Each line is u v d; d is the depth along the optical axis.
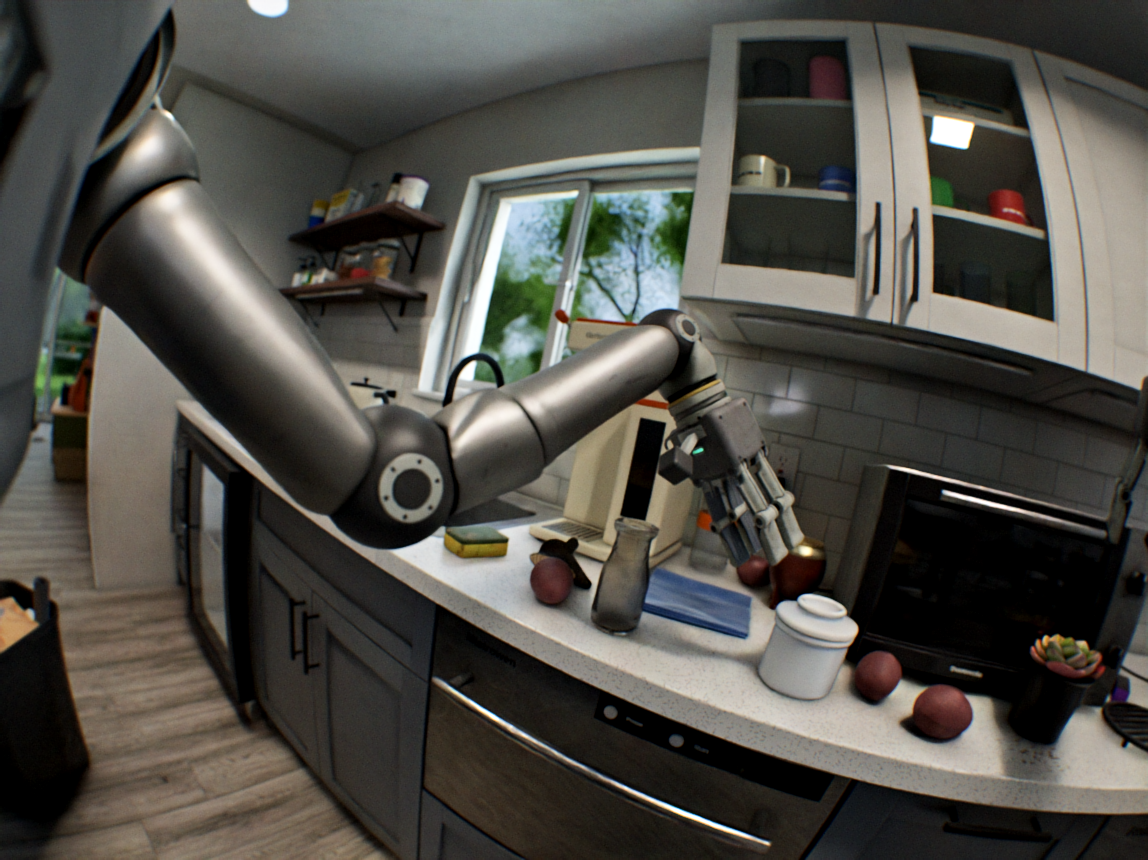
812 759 0.343
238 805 0.755
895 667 0.396
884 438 0.836
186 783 0.729
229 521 0.992
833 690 0.438
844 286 0.616
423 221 1.500
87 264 0.138
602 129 1.235
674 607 0.639
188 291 0.172
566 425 0.349
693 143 1.082
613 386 0.379
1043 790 0.194
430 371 1.596
